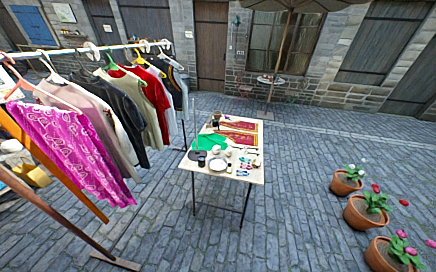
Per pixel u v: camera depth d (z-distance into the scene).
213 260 1.224
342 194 1.728
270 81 3.273
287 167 2.139
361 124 3.367
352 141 2.781
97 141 0.699
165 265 1.177
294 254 1.282
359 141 2.789
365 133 3.043
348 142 2.745
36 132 0.718
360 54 3.328
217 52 3.989
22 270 1.111
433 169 2.265
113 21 4.105
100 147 0.725
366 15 2.962
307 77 3.755
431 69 3.262
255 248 1.304
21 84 0.561
